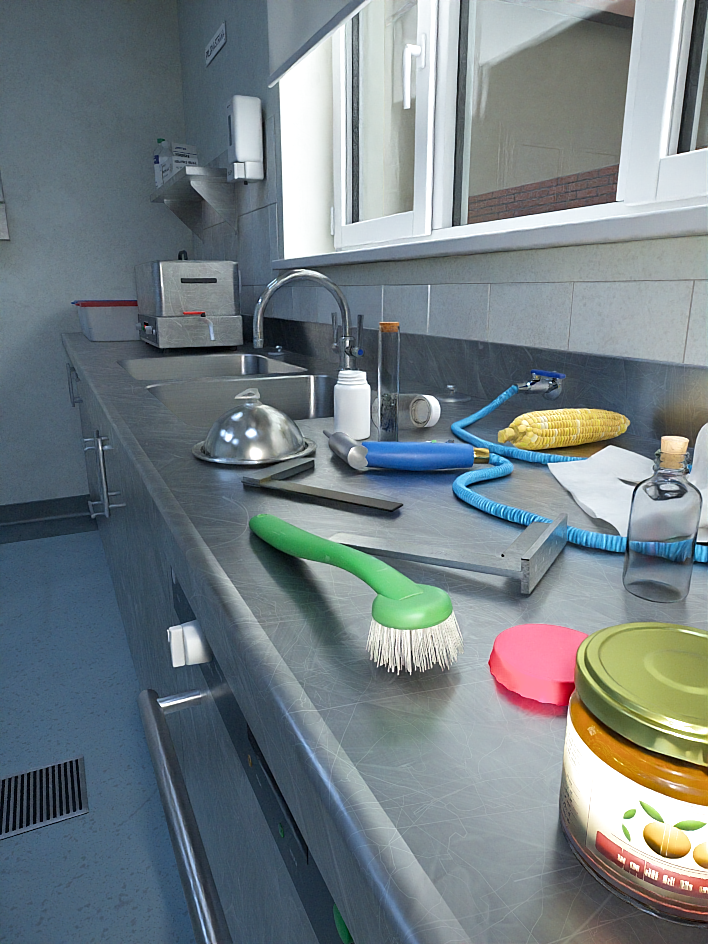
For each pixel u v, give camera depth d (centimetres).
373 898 21.4
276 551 48.4
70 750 158.5
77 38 276.3
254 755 45.9
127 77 287.6
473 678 32.6
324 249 208.7
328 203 205.6
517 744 27.8
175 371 190.4
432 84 148.9
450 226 155.5
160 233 308.9
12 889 121.8
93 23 277.5
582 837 21.4
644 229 79.3
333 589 42.3
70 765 153.2
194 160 254.0
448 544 49.7
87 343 239.5
